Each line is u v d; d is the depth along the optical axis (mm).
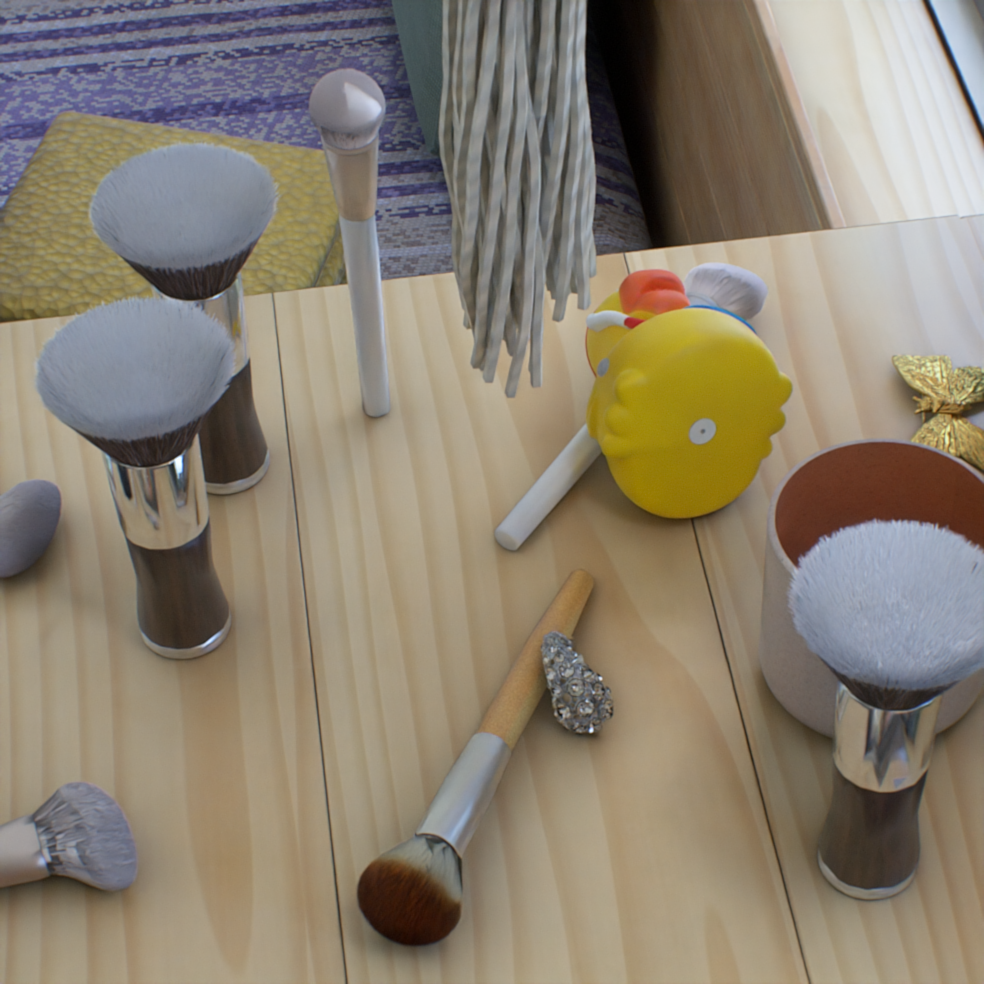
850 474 876
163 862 851
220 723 891
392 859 811
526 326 883
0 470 980
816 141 1256
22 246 1460
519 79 813
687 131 1646
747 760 872
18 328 1035
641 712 888
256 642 916
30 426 996
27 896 843
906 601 741
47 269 1446
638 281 942
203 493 865
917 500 882
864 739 771
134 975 821
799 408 989
